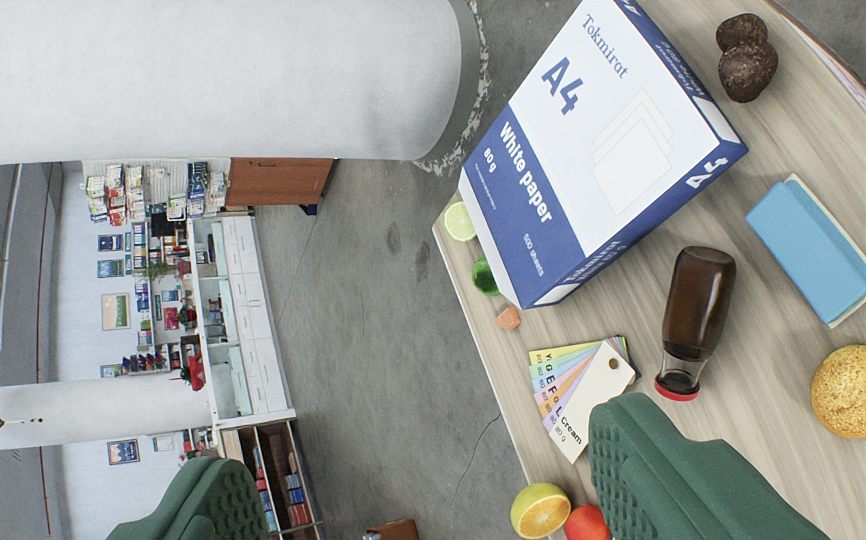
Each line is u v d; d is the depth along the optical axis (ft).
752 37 1.125
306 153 7.206
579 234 1.669
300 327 16.642
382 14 6.356
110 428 19.732
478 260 2.423
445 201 8.267
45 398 18.465
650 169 1.396
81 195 38.529
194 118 5.712
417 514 9.972
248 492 0.311
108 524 27.115
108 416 19.601
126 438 30.695
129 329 34.836
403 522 10.048
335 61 6.109
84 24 4.498
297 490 16.935
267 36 5.596
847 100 1.009
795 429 1.185
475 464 7.961
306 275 15.556
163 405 20.924
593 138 1.578
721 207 1.387
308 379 16.314
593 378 1.835
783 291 1.225
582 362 1.903
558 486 2.083
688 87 1.306
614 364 1.728
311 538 16.874
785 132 1.180
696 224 1.470
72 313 33.335
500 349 2.410
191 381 18.266
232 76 5.575
